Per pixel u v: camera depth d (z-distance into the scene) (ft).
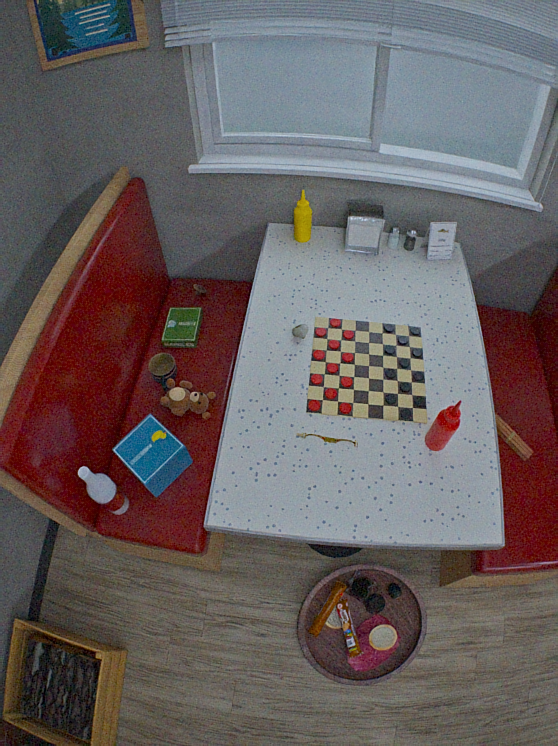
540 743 3.495
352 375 3.881
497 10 2.331
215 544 4.897
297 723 4.123
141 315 5.147
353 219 4.408
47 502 3.407
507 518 4.029
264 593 5.103
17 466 2.863
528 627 4.557
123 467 4.468
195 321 5.355
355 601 4.967
